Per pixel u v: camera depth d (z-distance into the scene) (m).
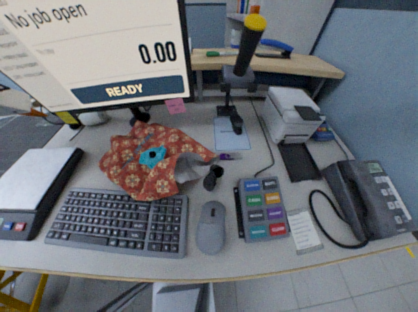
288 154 0.372
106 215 0.247
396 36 0.247
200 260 0.223
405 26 0.229
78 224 0.234
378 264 0.791
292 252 0.226
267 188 0.279
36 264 0.198
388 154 0.289
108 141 0.409
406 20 0.226
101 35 0.190
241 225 0.261
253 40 0.165
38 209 0.237
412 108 0.237
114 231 0.230
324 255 0.219
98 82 0.261
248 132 0.431
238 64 0.225
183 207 0.270
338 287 0.733
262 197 0.273
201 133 0.427
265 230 0.238
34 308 0.553
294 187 0.313
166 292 0.595
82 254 0.215
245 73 0.256
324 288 0.736
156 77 0.270
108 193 0.280
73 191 0.274
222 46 1.427
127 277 0.201
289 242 0.238
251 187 0.281
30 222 0.223
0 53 0.182
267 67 0.372
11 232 0.213
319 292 0.725
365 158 0.349
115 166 0.328
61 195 0.288
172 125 0.452
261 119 0.474
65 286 0.719
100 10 0.162
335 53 0.416
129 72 0.253
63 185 0.298
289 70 0.377
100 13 0.165
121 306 0.381
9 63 0.198
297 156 0.368
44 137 0.422
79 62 0.220
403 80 0.247
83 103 0.300
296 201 0.291
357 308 0.658
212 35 1.321
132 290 0.464
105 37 0.193
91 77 0.249
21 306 0.517
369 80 0.320
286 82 0.547
